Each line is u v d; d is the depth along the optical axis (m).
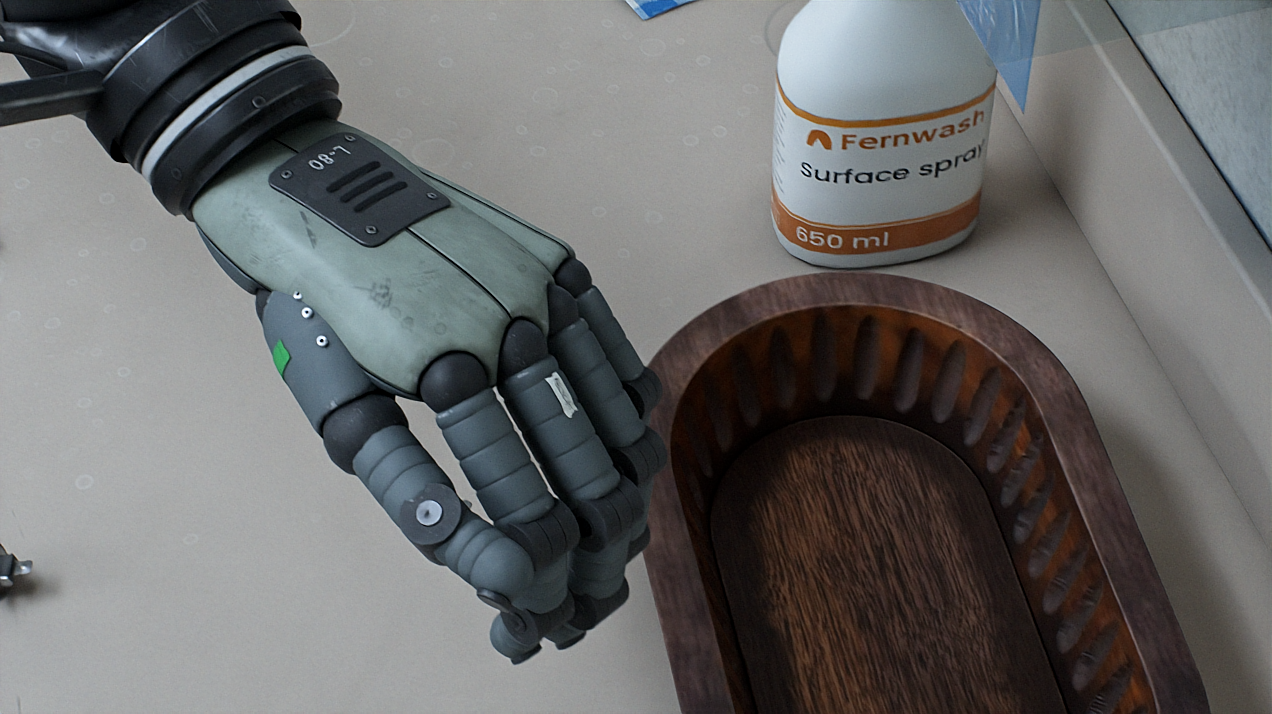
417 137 1.120
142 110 0.626
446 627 0.932
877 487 0.962
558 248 0.640
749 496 0.960
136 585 0.948
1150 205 0.987
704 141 1.115
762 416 0.976
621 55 1.156
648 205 1.087
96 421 1.005
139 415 1.007
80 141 1.121
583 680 0.914
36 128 1.128
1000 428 0.947
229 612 0.938
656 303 1.046
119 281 1.060
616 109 1.130
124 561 0.956
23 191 1.099
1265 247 0.926
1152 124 0.973
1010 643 0.910
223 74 0.623
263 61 0.628
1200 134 0.971
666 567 0.873
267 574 0.950
